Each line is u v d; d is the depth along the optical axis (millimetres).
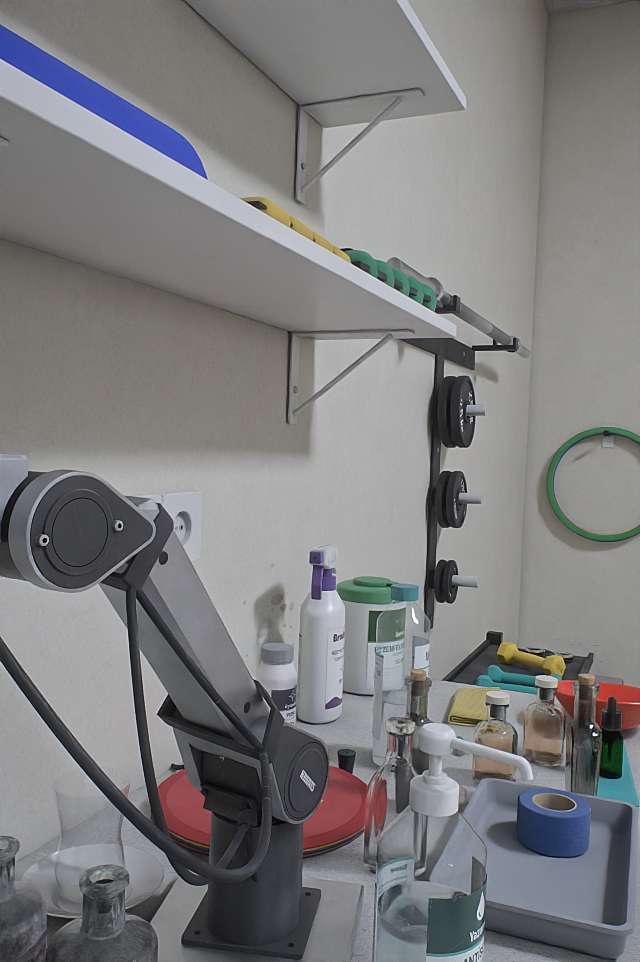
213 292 901
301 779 594
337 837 773
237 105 1032
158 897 691
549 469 2969
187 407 963
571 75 2949
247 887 596
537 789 838
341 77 1086
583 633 2983
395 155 1573
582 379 2961
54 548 407
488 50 2197
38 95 421
